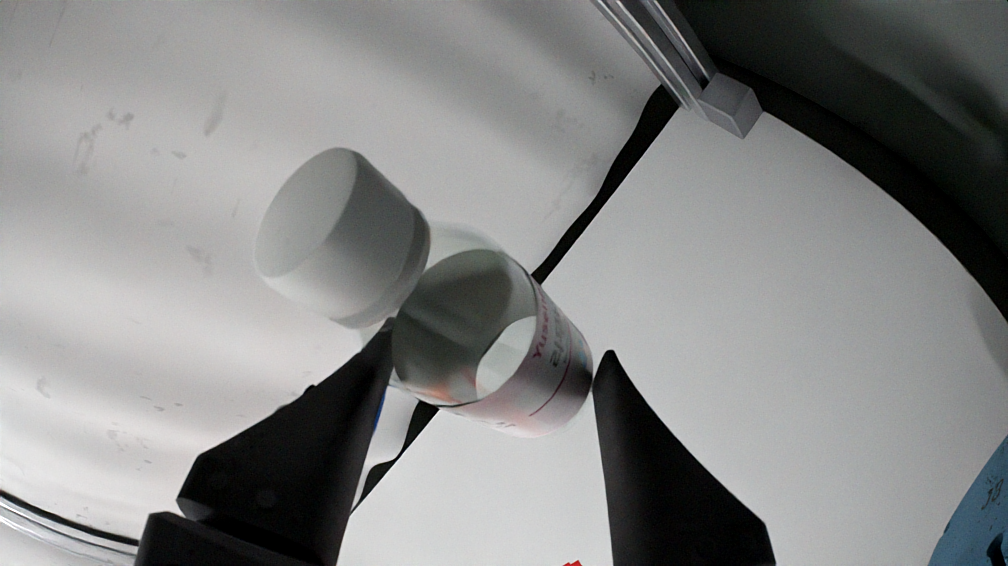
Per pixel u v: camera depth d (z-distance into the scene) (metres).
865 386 0.221
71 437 0.282
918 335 0.197
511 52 0.308
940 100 0.484
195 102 0.215
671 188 0.372
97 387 0.276
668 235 0.364
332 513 0.077
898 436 0.190
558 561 0.348
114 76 0.168
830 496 0.216
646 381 0.346
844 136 0.989
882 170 0.886
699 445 0.300
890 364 0.210
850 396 0.228
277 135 0.260
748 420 0.279
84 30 0.130
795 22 0.788
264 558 0.053
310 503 0.072
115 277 0.243
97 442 0.310
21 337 0.201
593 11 0.321
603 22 0.332
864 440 0.210
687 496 0.085
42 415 0.248
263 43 0.216
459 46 0.286
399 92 0.282
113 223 0.224
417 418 1.469
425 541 0.465
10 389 0.203
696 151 0.361
